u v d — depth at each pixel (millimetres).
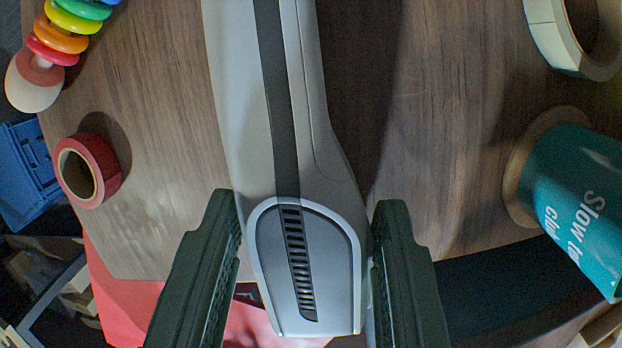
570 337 147
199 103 139
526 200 138
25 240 1014
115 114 143
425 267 80
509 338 148
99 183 142
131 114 143
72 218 1136
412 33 120
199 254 81
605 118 125
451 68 126
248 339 386
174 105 140
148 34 124
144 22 121
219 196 102
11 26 707
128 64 131
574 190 95
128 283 352
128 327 416
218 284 86
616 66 89
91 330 1067
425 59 125
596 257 75
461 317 190
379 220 108
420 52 124
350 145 146
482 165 146
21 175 674
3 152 640
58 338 956
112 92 138
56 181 805
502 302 188
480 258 247
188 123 144
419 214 162
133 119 144
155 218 173
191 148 150
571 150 104
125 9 118
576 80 119
